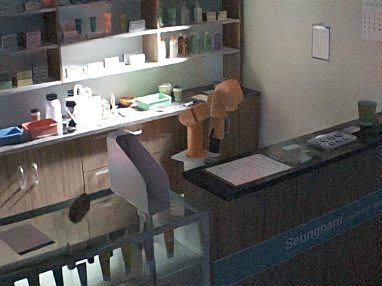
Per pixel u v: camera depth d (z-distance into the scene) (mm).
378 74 3533
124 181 2339
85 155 3731
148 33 4016
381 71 3508
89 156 3750
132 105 4204
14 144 3469
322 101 3993
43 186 3604
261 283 2574
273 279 2617
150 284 2562
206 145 4308
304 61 4052
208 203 2294
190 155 3635
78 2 3814
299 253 2673
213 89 4571
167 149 4107
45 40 3805
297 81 4154
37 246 2011
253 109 4496
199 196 2337
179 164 4213
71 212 2163
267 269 2572
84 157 3730
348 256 2943
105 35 3903
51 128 3634
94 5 3719
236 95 3132
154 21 4060
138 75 4309
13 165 3446
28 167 3510
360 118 2918
